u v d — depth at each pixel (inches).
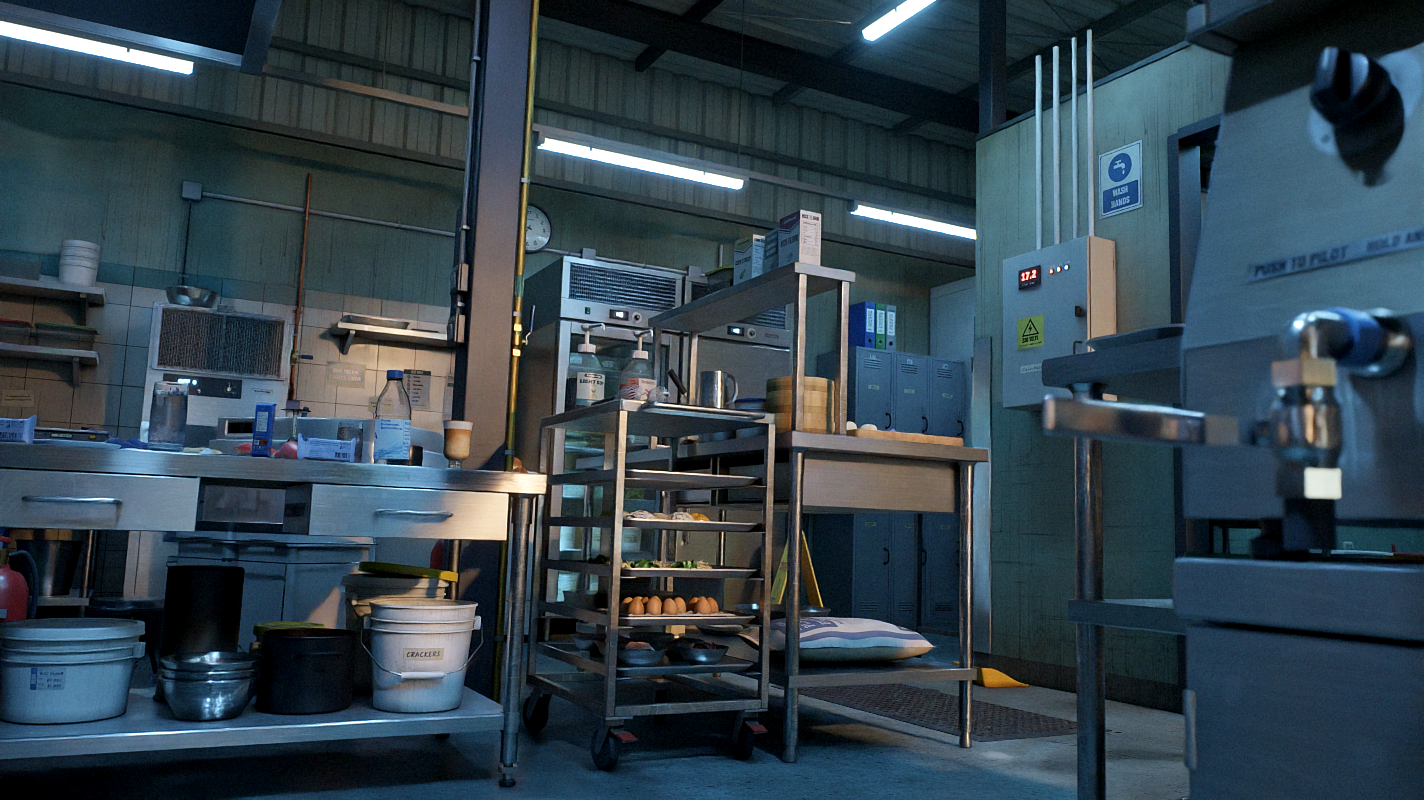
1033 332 169.78
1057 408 21.94
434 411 232.02
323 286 223.37
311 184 224.13
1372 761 23.83
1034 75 265.52
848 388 267.34
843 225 292.47
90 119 205.66
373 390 226.26
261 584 126.98
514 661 93.98
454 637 93.72
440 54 242.73
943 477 121.32
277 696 89.14
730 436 127.06
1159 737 128.20
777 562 235.88
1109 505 161.17
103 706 84.18
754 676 112.89
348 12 232.73
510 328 128.36
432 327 233.51
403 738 112.22
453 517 91.23
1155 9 224.87
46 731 79.24
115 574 200.61
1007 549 179.27
